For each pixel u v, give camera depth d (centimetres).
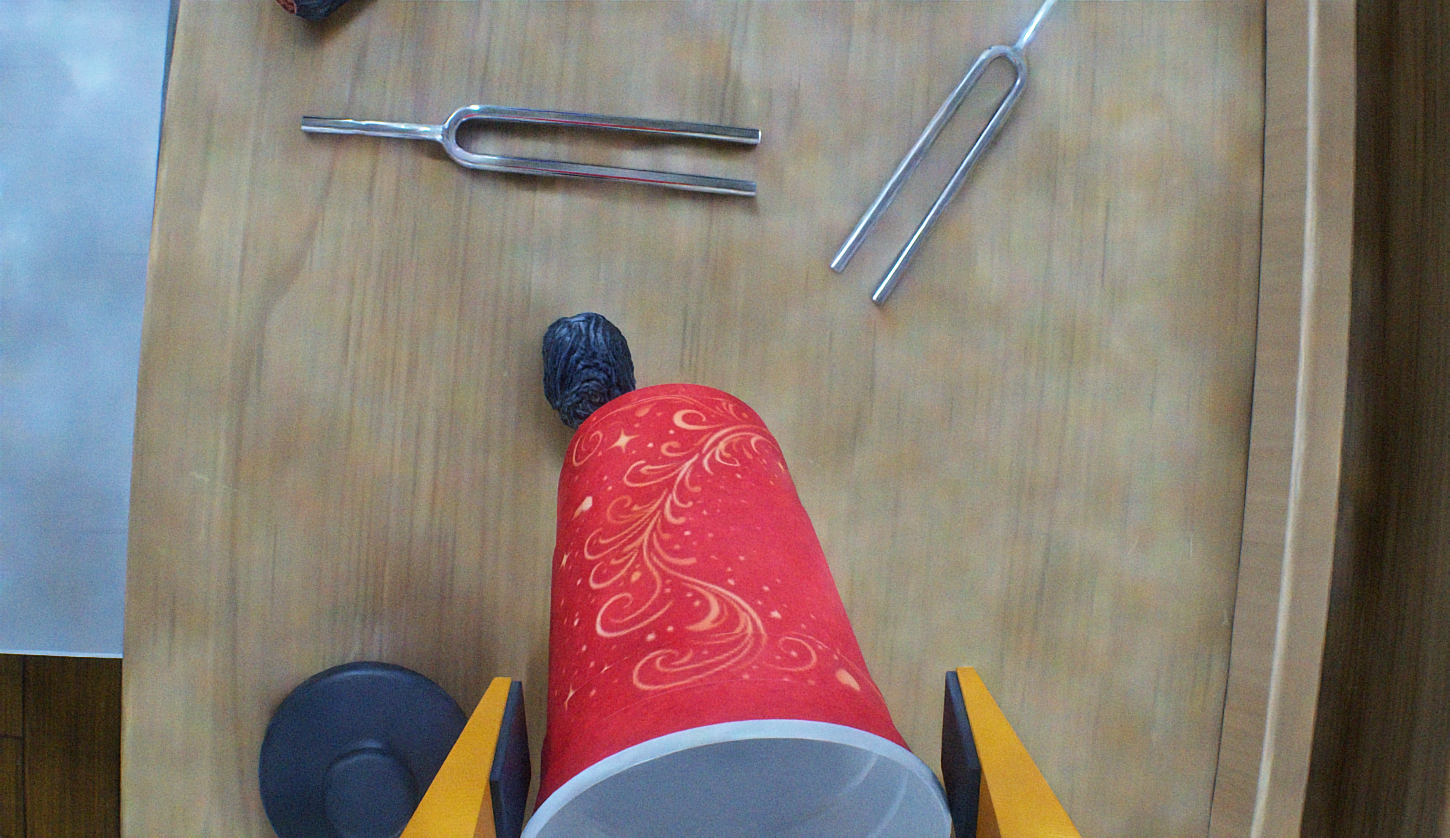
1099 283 43.9
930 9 42.7
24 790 111.8
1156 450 44.4
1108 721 44.2
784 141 41.9
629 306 41.1
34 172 45.9
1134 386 44.2
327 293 39.4
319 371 39.4
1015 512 43.4
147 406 38.4
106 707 113.3
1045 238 43.5
